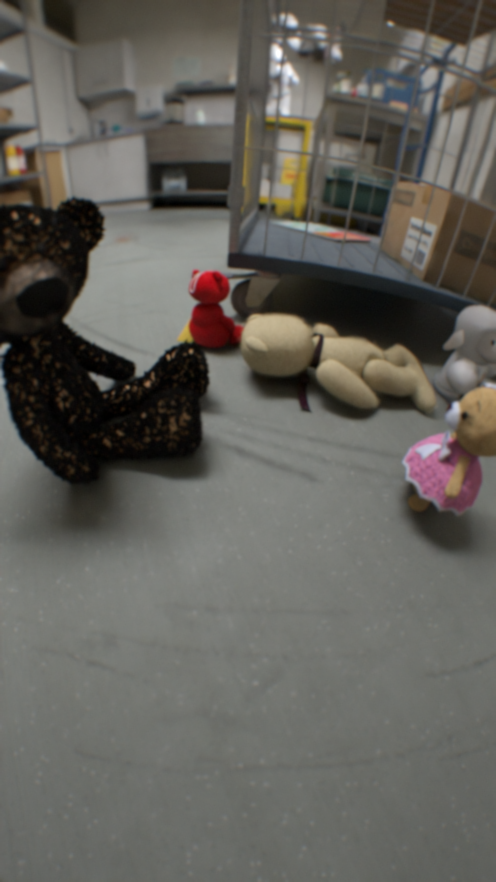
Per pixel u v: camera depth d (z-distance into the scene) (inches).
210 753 6.75
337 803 5.31
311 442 16.96
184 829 4.69
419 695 7.87
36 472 14.36
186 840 4.42
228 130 74.49
